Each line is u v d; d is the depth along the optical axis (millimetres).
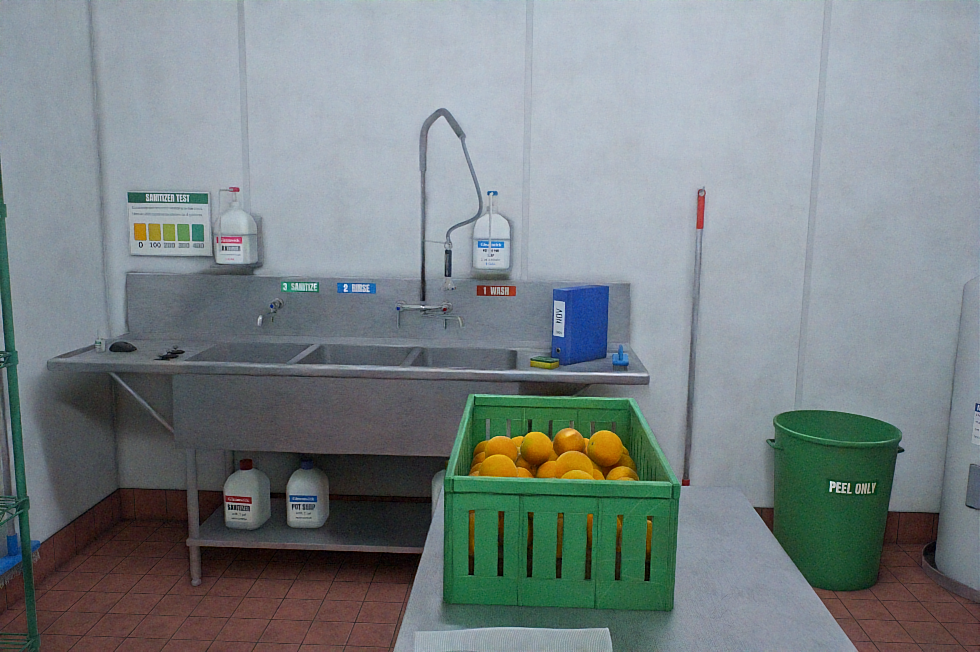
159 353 3189
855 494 3079
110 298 3614
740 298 3488
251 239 3425
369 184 3484
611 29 3340
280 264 3556
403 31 3379
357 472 3689
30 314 3055
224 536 3130
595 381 2887
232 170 3501
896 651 2750
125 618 2890
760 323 3501
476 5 3349
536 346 3391
